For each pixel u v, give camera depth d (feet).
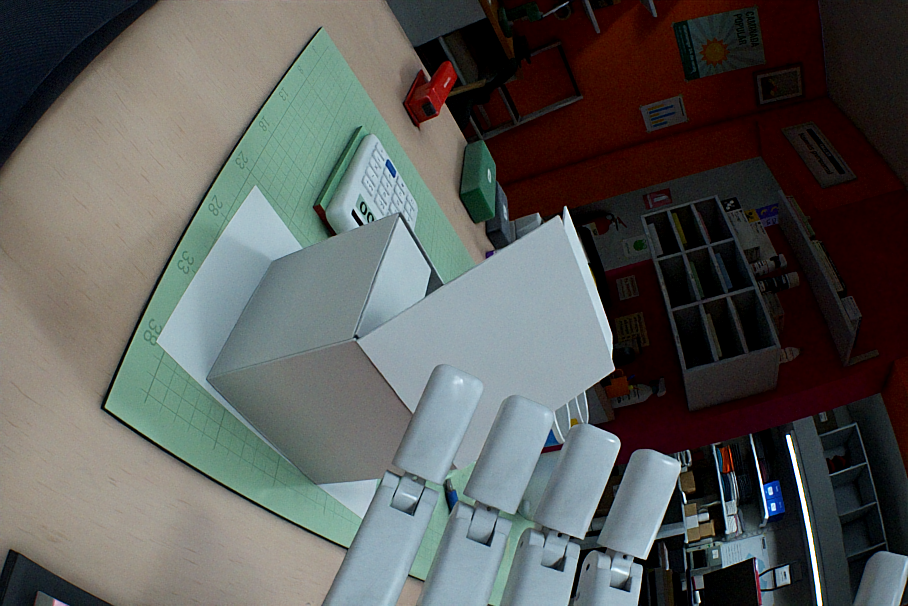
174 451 0.762
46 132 0.641
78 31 0.531
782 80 9.089
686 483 13.229
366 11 2.069
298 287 0.967
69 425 0.604
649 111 10.240
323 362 0.793
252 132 1.162
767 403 6.383
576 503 0.412
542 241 0.773
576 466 0.420
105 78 0.771
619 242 13.165
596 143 11.000
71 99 0.694
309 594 0.957
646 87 9.817
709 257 7.180
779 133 9.170
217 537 0.801
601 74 9.716
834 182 7.749
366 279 0.869
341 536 1.093
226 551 0.808
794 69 8.824
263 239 1.124
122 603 0.576
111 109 0.783
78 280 0.677
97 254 0.722
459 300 0.773
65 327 0.638
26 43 0.463
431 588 0.354
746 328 6.947
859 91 7.486
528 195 11.834
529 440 0.424
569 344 0.887
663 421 6.962
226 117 1.103
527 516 1.989
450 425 0.423
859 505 10.342
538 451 0.425
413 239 1.053
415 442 0.417
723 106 9.882
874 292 6.289
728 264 7.321
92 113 0.739
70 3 0.525
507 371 0.868
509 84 10.078
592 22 7.992
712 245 7.073
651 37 8.942
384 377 0.792
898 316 5.850
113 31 0.728
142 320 0.771
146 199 0.845
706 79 9.461
